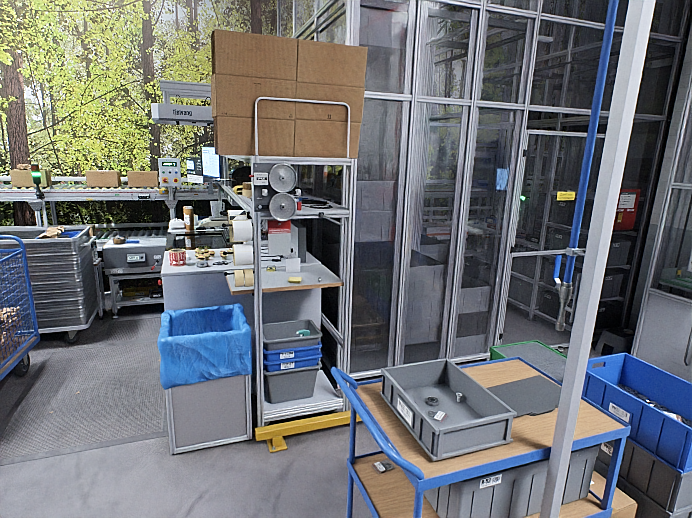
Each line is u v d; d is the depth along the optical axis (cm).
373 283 339.5
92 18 477.1
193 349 249.2
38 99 478.4
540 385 177.1
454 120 659.2
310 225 410.2
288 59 232.4
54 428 281.6
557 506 140.1
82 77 487.1
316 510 225.0
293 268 297.1
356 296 337.2
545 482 141.1
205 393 260.9
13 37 458.1
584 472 160.9
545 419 156.2
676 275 387.2
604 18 706.8
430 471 128.8
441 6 608.6
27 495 228.9
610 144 112.8
